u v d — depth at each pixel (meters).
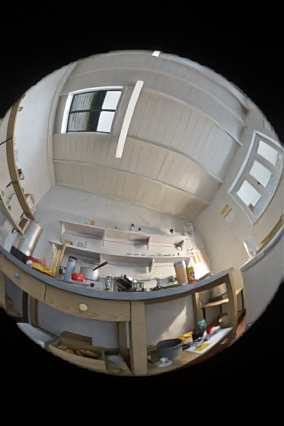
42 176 1.260
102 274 0.933
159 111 0.862
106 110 0.938
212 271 1.205
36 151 0.864
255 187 0.695
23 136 0.433
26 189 0.912
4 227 0.484
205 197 1.635
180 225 1.830
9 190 0.542
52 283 0.286
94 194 1.829
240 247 0.836
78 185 1.807
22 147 0.526
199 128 0.897
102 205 1.677
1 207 0.418
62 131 1.028
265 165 0.395
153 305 0.784
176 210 1.940
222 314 0.505
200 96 0.492
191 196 1.594
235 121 0.513
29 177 0.917
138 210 1.821
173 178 1.520
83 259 0.966
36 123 0.522
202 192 1.582
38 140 0.786
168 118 0.913
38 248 0.830
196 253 1.362
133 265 1.081
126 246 1.264
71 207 1.457
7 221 0.551
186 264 1.186
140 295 0.376
